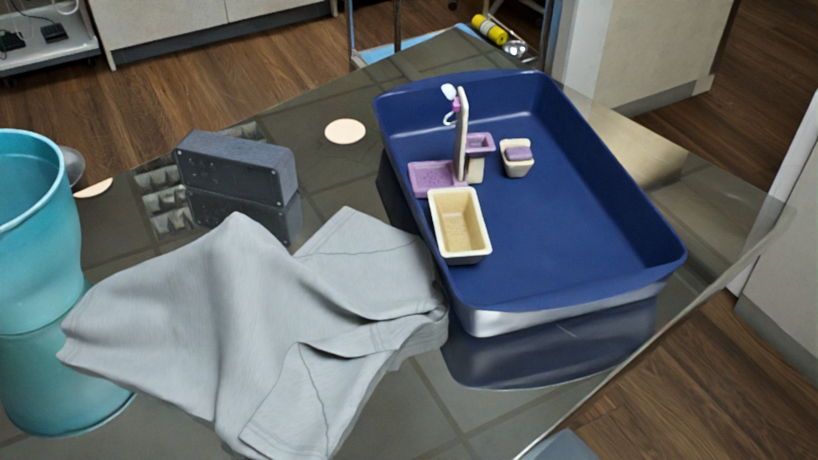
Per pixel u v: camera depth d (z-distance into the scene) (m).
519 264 0.844
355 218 0.903
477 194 0.935
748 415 1.819
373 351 0.735
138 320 0.738
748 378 1.900
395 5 2.089
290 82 2.949
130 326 0.738
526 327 0.770
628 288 0.727
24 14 3.105
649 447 1.754
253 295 0.681
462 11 3.401
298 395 0.702
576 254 0.856
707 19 2.616
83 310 0.748
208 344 0.720
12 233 0.665
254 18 3.215
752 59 3.083
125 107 2.818
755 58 3.089
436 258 0.794
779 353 1.959
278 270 0.706
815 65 3.047
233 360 0.678
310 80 2.961
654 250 0.819
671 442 1.764
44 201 0.680
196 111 2.798
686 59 2.707
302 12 3.310
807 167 1.687
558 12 2.339
